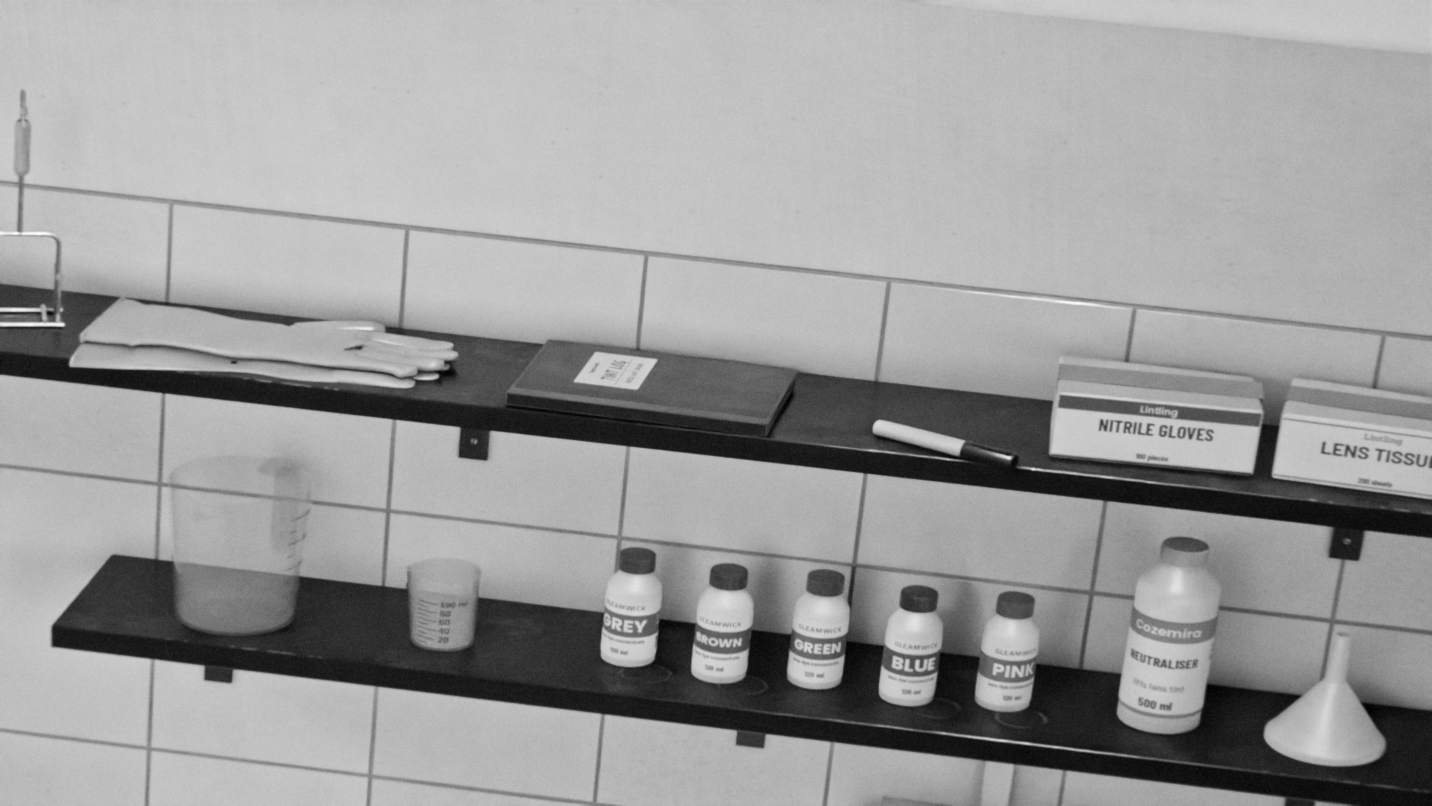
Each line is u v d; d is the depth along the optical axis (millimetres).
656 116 3322
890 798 3536
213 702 3604
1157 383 3242
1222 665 3441
